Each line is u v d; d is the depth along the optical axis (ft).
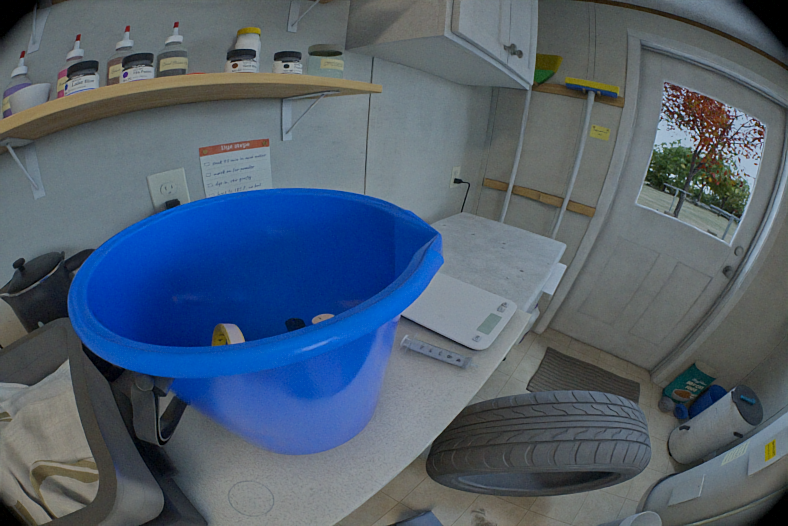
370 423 0.987
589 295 4.638
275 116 1.696
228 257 1.004
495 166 4.428
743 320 2.270
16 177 0.535
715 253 2.651
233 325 0.747
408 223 0.753
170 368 0.264
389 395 1.121
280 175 2.018
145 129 1.082
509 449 1.561
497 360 1.322
